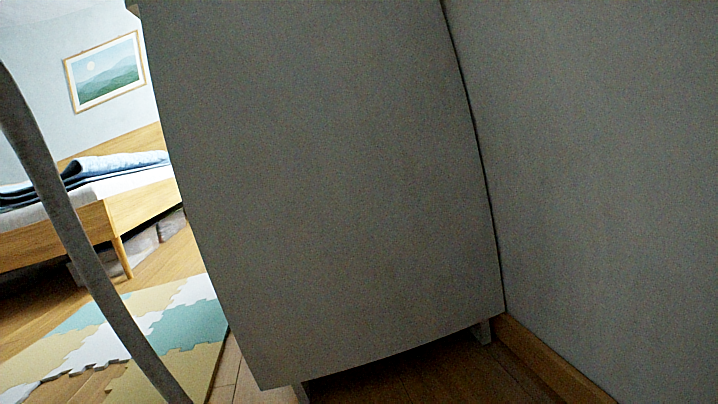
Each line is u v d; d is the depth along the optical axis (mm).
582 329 327
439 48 441
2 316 1349
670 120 179
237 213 426
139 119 3203
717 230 165
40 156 131
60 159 3072
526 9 286
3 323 1234
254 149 419
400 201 458
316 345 465
